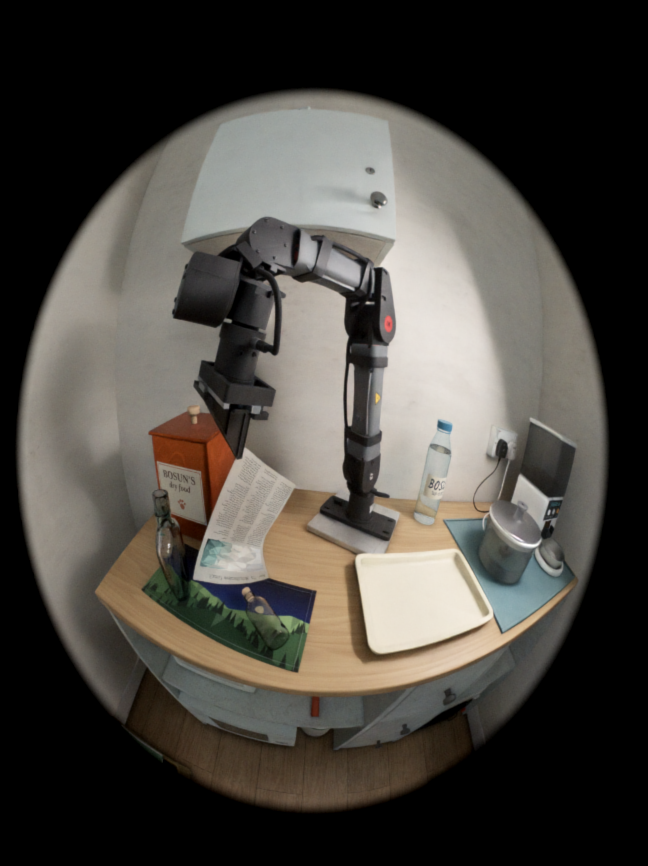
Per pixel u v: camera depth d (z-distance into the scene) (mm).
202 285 189
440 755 356
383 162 258
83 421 468
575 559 272
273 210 317
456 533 540
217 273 197
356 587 401
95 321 434
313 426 654
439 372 590
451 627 294
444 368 586
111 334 544
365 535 516
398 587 394
